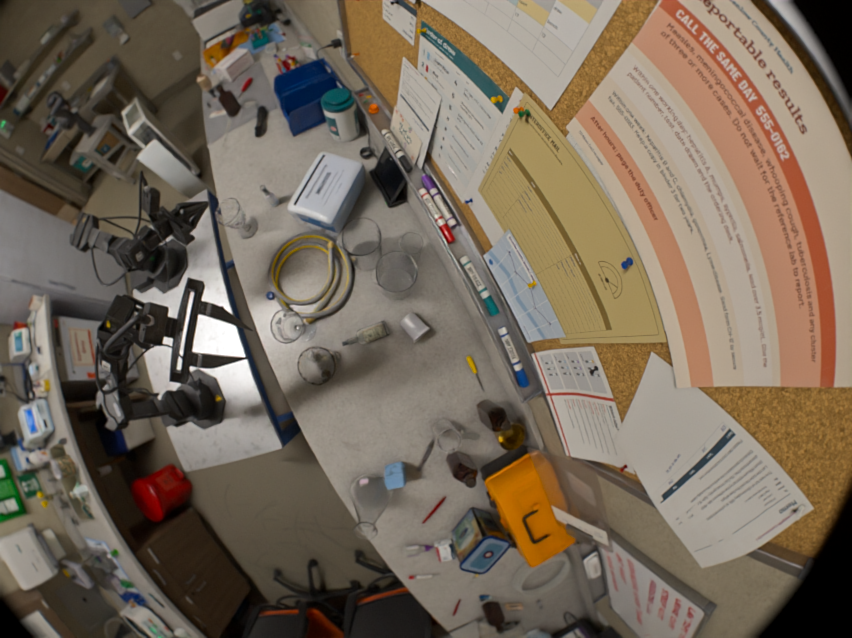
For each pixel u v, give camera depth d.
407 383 0.797
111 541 0.613
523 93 0.236
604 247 0.242
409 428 0.776
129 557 0.609
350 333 0.817
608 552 0.385
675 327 0.173
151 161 1.086
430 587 0.673
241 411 0.789
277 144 0.920
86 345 1.142
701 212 0.118
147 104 1.828
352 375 0.799
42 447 0.649
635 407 0.263
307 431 0.771
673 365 0.180
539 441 0.673
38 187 1.117
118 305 0.274
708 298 0.133
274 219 0.871
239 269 0.845
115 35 0.866
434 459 0.761
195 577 0.923
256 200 0.883
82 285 1.188
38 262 0.785
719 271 0.117
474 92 0.309
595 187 0.217
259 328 0.817
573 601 0.620
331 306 0.802
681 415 0.184
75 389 1.035
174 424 0.763
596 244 0.252
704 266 0.131
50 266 0.895
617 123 0.155
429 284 0.840
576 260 0.296
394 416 0.782
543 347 0.474
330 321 0.822
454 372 0.802
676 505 0.173
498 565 0.687
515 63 0.214
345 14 0.483
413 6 0.280
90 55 0.849
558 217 0.294
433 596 0.664
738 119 0.056
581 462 0.430
